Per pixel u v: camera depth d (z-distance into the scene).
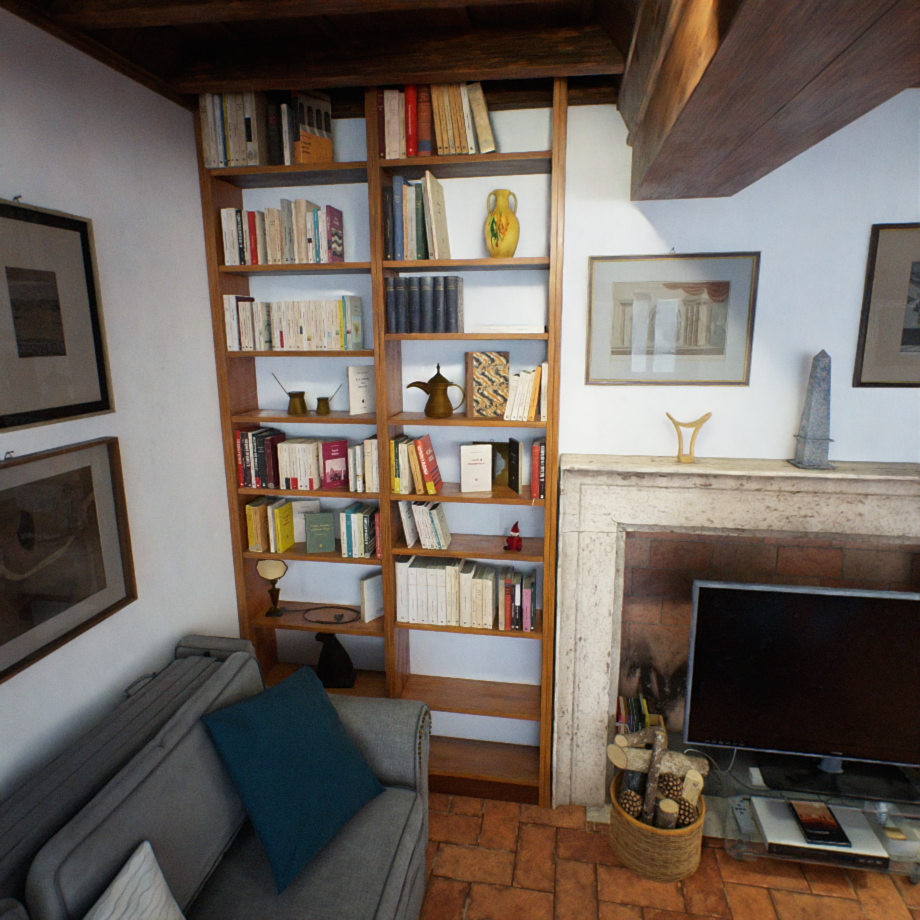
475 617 2.227
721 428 2.126
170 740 1.461
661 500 2.042
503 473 2.270
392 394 2.167
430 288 2.016
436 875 2.038
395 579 2.272
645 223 2.036
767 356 2.054
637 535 2.599
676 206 2.010
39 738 1.491
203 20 1.432
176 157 1.939
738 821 2.122
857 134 1.882
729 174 1.596
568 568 2.137
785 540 2.497
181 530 2.018
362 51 1.746
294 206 2.045
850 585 2.491
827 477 1.917
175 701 1.655
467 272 2.168
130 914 1.139
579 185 2.047
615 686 2.236
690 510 2.032
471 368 2.110
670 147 1.294
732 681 2.026
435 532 2.188
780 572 2.527
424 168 1.974
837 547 2.471
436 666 2.508
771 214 1.967
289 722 1.677
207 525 2.163
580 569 2.139
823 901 1.934
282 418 2.181
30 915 1.115
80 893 1.152
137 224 1.775
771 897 1.950
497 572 2.378
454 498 2.130
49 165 1.473
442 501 2.140
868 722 1.976
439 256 1.968
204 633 2.163
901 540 1.960
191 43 1.818
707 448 2.148
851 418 2.048
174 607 1.993
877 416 2.033
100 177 1.632
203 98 1.971
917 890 1.969
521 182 2.077
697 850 2.032
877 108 1.860
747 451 2.127
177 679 1.763
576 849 2.134
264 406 2.406
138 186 1.775
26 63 1.404
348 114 2.089
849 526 1.956
